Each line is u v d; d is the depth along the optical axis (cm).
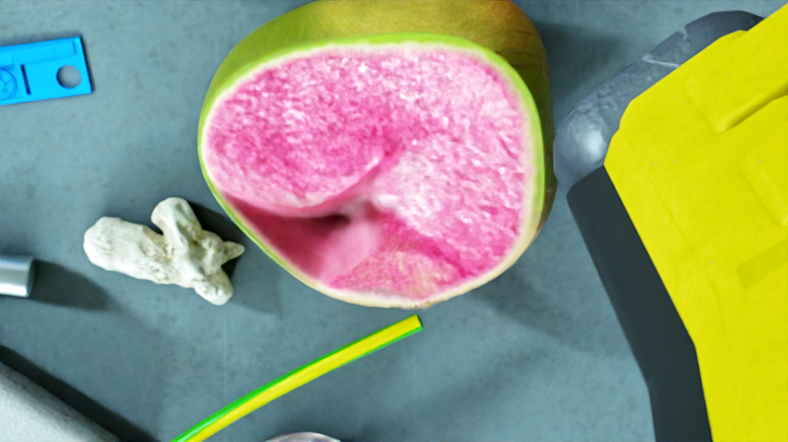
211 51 55.3
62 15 55.0
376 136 50.8
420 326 56.2
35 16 55.0
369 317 59.0
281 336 59.4
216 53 55.3
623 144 8.8
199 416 60.7
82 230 58.0
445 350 59.4
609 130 9.0
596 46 54.9
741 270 7.1
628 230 8.3
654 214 8.1
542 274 58.1
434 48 48.6
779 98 8.0
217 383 60.2
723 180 7.8
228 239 57.9
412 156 51.5
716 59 8.6
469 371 59.7
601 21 54.5
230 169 51.5
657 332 7.5
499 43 48.8
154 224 57.8
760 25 8.6
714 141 8.1
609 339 59.0
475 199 52.0
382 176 52.4
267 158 51.3
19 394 58.9
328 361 56.6
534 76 49.5
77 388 60.4
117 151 56.8
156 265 56.8
